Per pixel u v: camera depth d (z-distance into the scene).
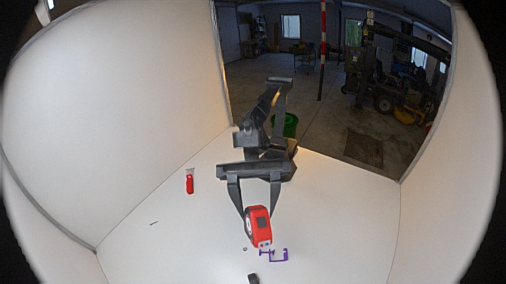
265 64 5.810
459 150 0.162
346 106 2.796
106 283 0.274
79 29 0.207
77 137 0.349
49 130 0.226
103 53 0.345
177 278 0.401
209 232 0.565
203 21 0.653
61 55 0.189
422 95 2.078
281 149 0.704
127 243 0.487
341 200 0.607
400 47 3.925
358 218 0.521
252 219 0.265
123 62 0.433
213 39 0.758
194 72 0.748
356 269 0.357
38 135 0.177
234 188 0.291
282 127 0.678
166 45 0.560
